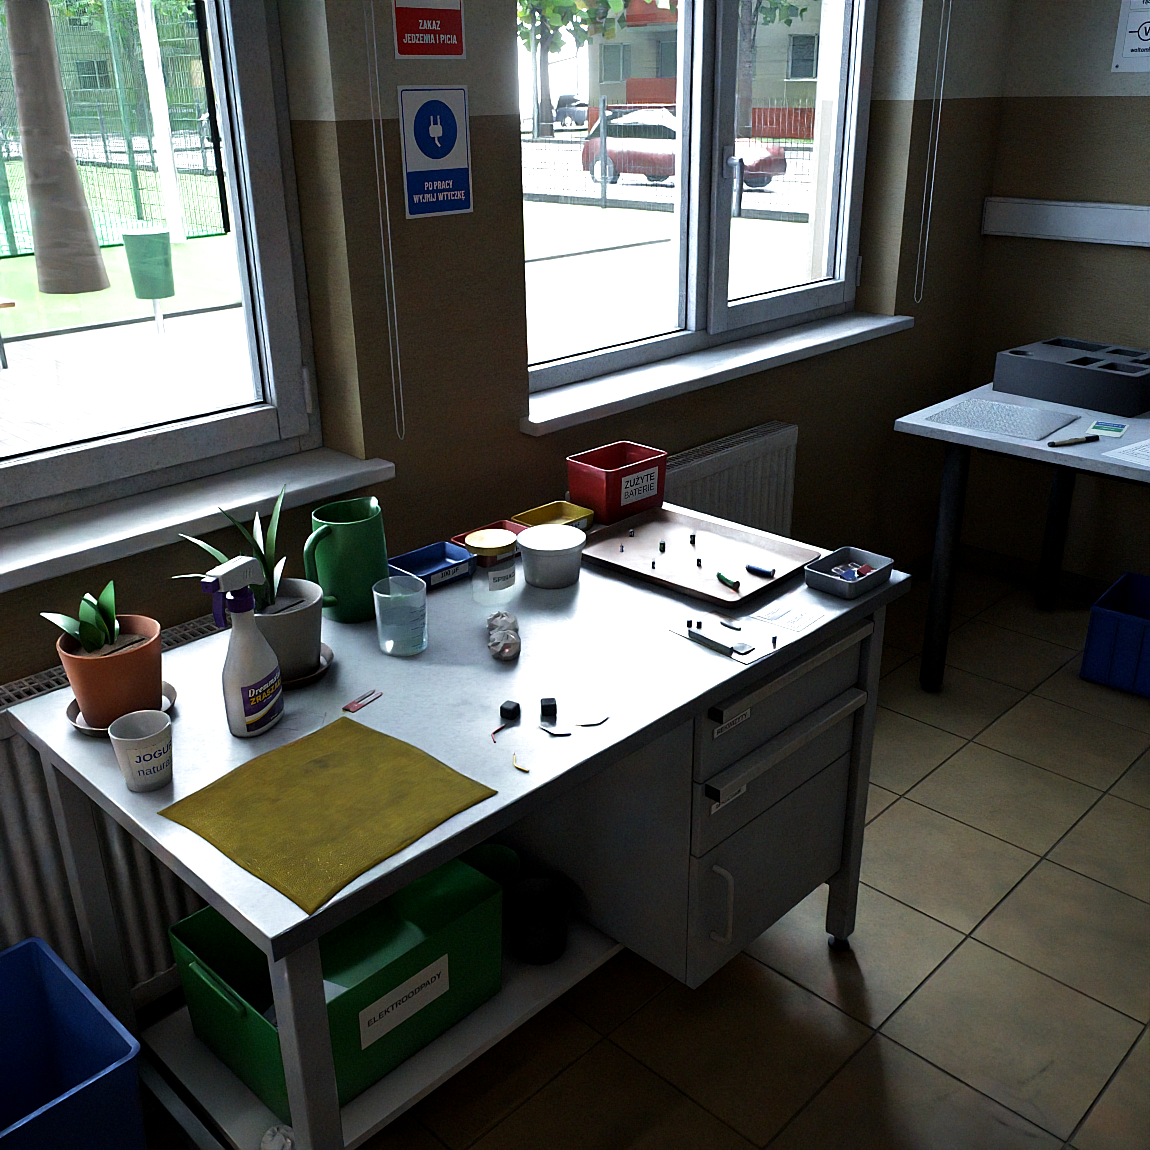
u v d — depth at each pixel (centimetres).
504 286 215.5
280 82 186.3
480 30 196.5
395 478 208.8
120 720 133.4
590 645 165.6
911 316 328.1
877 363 321.3
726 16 254.9
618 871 185.5
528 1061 192.2
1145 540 340.5
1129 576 323.4
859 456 327.7
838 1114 181.5
